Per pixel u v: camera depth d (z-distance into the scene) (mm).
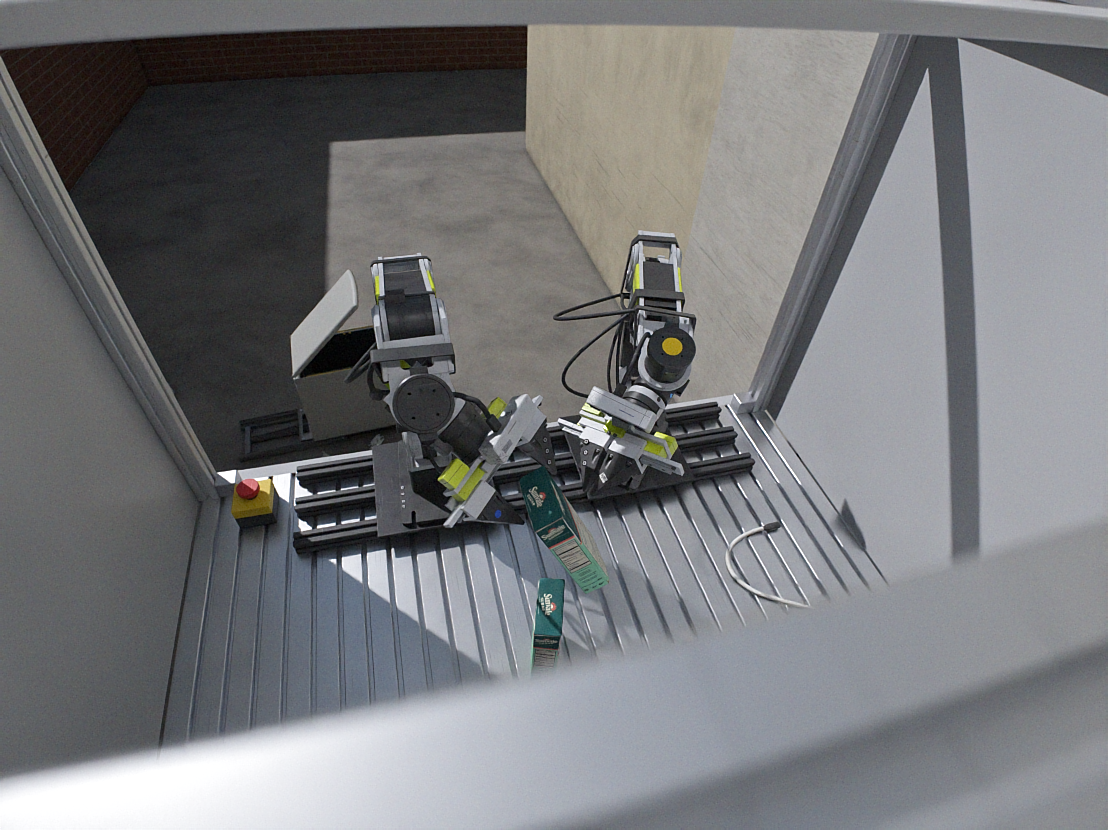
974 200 800
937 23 289
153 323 2945
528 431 728
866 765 59
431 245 3611
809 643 59
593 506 1189
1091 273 666
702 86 2066
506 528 1141
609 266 3296
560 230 3825
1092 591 64
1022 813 56
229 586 1010
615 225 3109
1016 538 813
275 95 5528
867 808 56
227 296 3138
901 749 60
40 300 711
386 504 1108
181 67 5613
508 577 1054
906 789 57
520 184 4297
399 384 585
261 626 964
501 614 1016
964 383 863
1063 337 711
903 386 980
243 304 3092
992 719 62
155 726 827
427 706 53
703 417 1352
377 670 924
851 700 55
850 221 1040
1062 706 63
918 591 63
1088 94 634
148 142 4621
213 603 986
